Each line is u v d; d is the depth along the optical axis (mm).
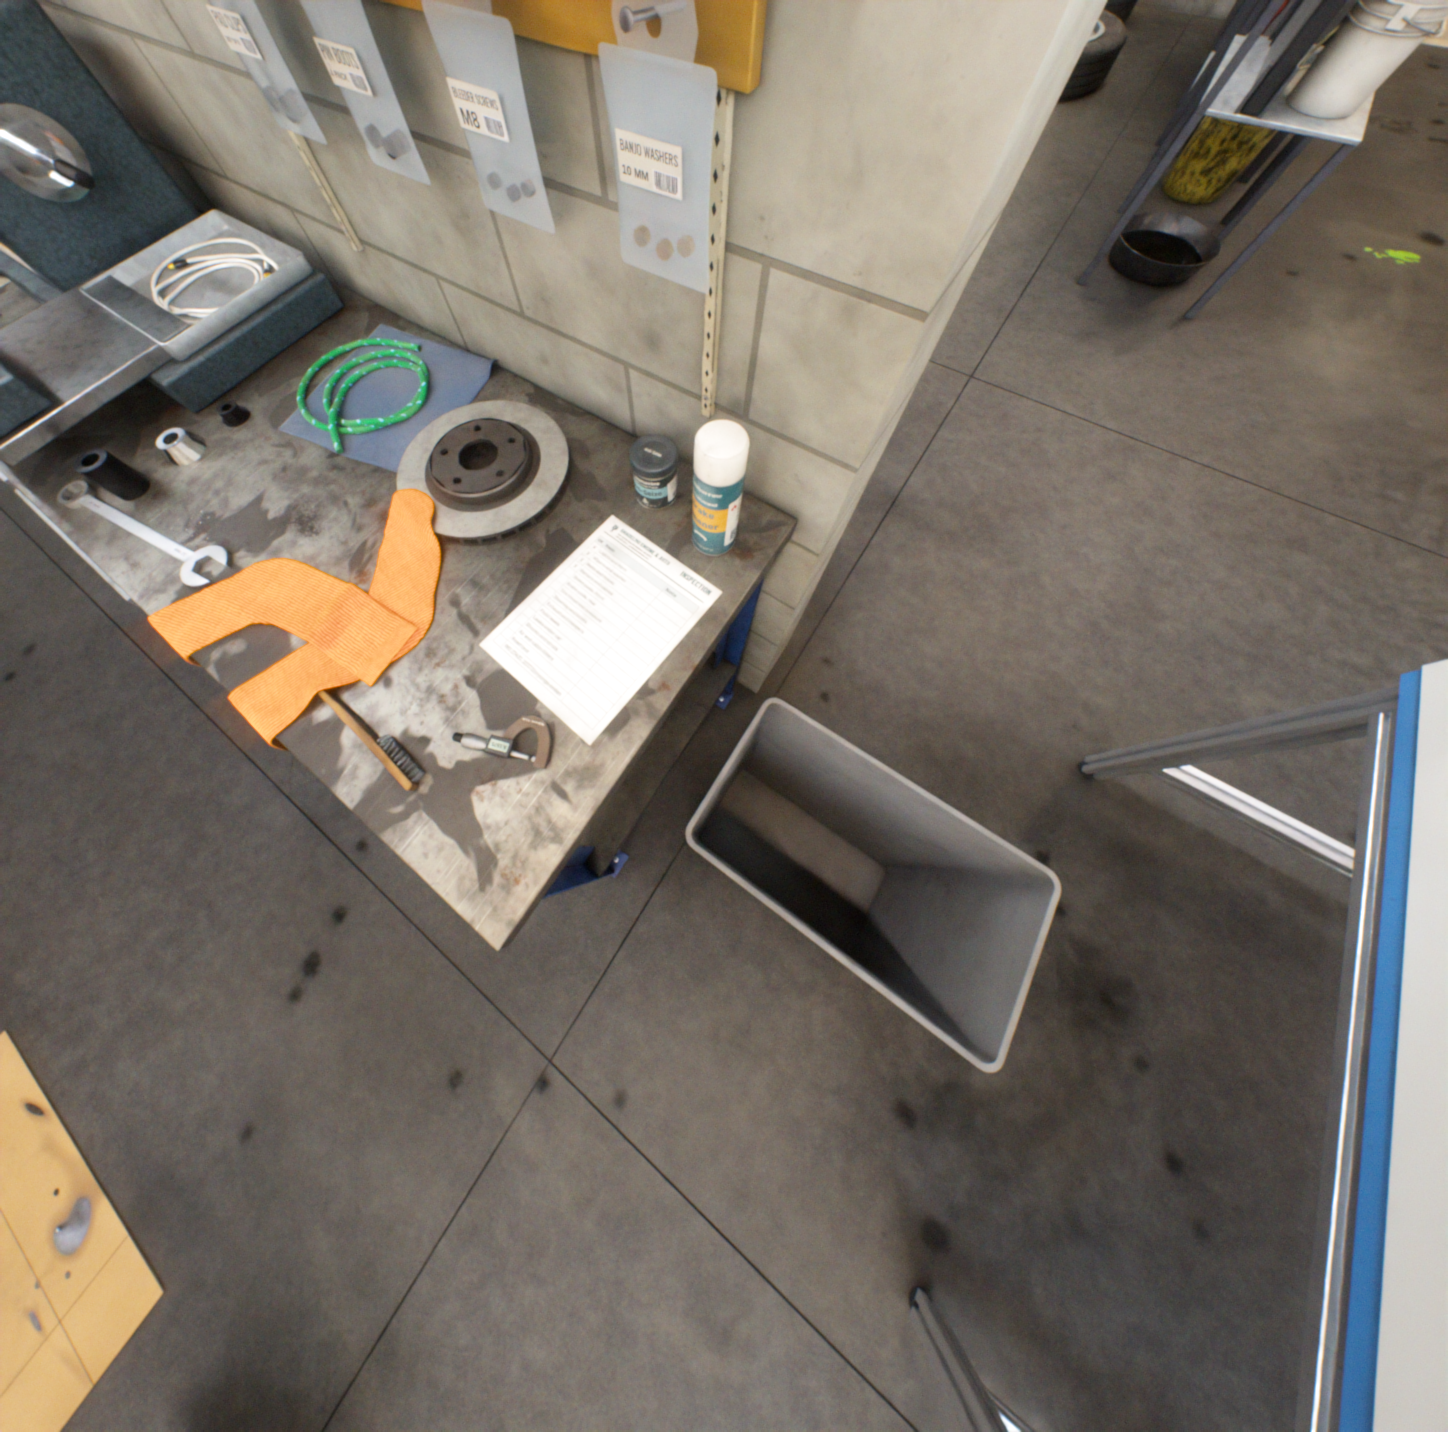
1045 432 1928
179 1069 1227
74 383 831
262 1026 1256
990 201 415
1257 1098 1113
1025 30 298
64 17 918
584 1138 1138
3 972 1333
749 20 354
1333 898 1260
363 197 802
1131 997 1197
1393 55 1526
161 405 945
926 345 564
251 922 1354
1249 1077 1128
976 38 312
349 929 1336
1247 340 2080
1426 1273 485
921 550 1737
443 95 570
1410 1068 562
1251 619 1576
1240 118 1706
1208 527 1720
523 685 677
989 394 2023
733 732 1506
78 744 1588
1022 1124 1113
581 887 1351
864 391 542
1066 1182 1072
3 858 1454
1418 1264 492
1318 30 1515
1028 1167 1084
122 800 1508
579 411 886
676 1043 1202
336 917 1349
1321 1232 570
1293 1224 1031
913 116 355
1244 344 2072
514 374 945
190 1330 1042
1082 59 2788
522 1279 1050
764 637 1191
